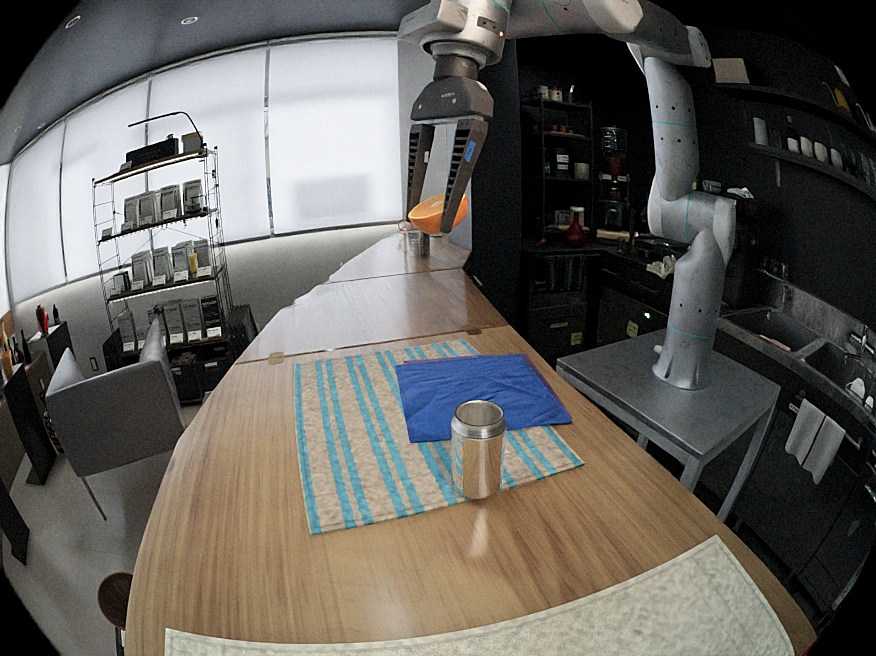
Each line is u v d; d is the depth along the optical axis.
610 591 0.351
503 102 1.716
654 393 0.804
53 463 1.655
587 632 0.307
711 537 0.383
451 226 0.451
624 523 0.446
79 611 0.754
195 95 2.066
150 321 2.259
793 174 1.197
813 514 0.812
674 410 0.737
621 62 2.142
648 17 0.368
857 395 0.706
